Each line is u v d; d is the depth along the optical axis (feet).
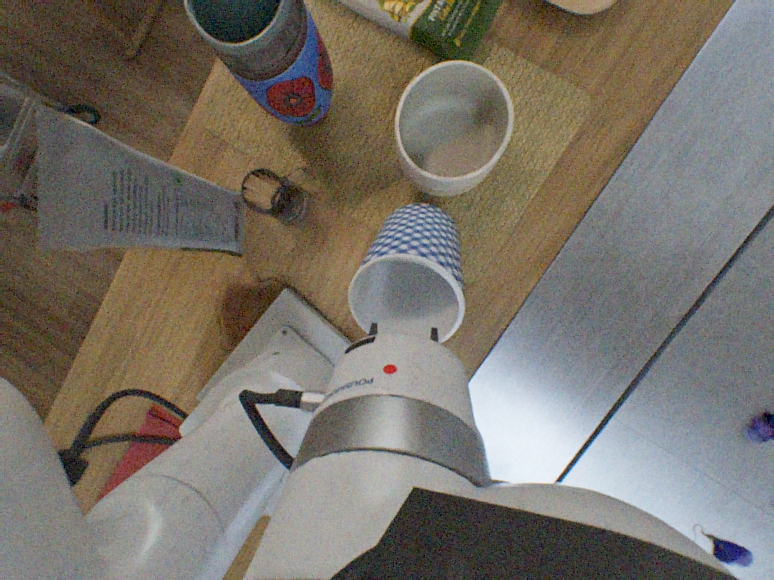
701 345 0.955
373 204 1.029
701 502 0.993
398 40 0.977
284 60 0.680
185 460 0.543
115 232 0.594
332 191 1.042
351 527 0.219
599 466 1.022
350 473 0.256
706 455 0.980
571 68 0.936
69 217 0.537
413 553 0.164
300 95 0.798
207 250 0.880
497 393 1.039
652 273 0.950
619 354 0.981
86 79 4.384
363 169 1.023
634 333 0.971
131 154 0.605
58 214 0.524
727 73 0.885
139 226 0.634
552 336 1.002
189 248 0.796
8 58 4.503
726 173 0.905
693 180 0.916
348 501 0.237
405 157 0.813
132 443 1.223
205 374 1.174
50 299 4.759
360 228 1.055
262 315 1.123
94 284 4.644
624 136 0.933
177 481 0.498
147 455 1.219
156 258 1.159
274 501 0.846
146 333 1.191
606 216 0.953
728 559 0.976
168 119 4.284
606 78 0.926
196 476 0.519
